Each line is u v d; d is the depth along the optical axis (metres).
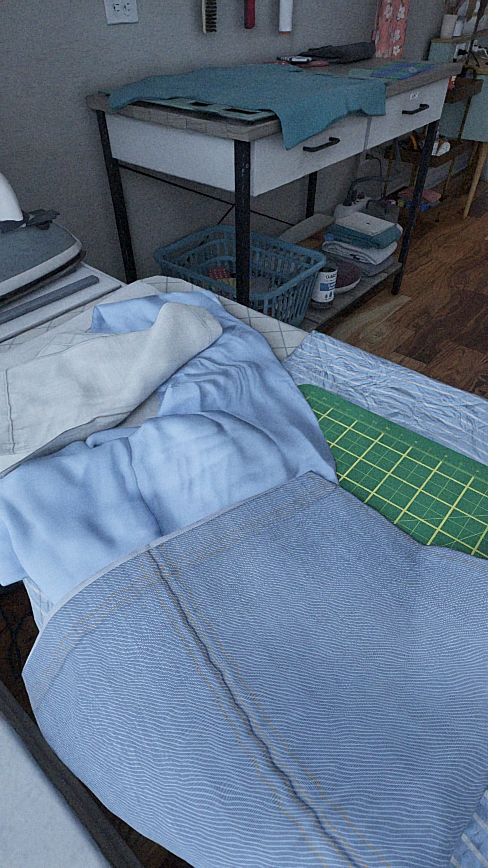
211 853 0.214
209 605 0.292
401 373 0.472
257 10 1.782
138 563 0.306
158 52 1.562
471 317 2.261
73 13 1.333
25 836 0.273
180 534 0.322
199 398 0.401
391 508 0.356
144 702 0.259
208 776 0.230
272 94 1.330
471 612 0.272
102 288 0.624
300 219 2.552
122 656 0.274
